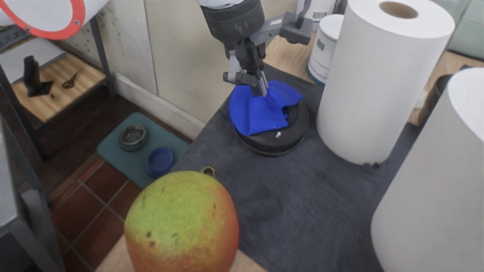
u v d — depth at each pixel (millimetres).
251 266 315
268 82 486
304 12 326
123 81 1571
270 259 319
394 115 355
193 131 1385
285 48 636
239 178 394
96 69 1695
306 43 336
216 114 482
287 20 348
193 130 1381
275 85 477
